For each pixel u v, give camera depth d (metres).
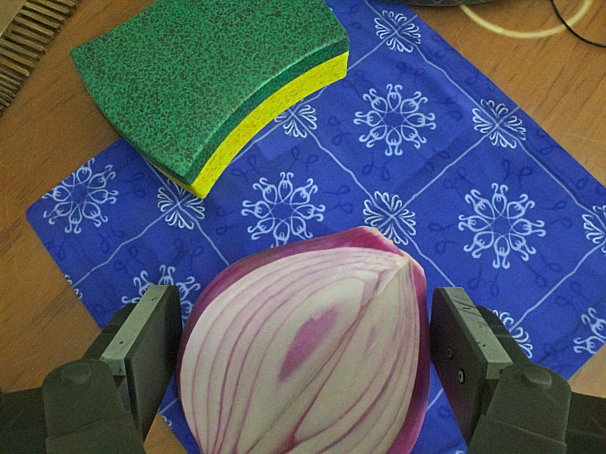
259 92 0.170
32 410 0.087
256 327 0.123
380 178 0.186
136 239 0.186
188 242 0.185
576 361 0.165
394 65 0.198
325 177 0.188
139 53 0.174
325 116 0.194
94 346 0.107
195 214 0.187
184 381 0.119
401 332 0.122
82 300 0.181
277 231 0.183
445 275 0.175
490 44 0.199
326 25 0.172
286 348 0.127
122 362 0.097
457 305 0.118
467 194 0.182
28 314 0.182
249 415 0.126
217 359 0.122
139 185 0.192
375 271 0.131
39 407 0.088
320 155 0.190
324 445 0.116
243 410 0.126
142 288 0.181
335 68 0.187
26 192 0.195
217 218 0.186
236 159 0.192
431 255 0.177
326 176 0.188
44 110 0.204
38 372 0.176
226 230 0.185
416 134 0.189
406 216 0.181
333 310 0.129
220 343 0.121
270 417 0.128
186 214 0.187
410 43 0.200
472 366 0.100
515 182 0.182
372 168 0.187
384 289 0.132
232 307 0.120
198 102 0.168
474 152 0.186
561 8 0.201
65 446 0.066
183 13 0.178
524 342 0.167
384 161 0.187
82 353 0.177
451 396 0.114
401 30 0.202
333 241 0.130
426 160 0.186
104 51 0.175
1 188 0.196
